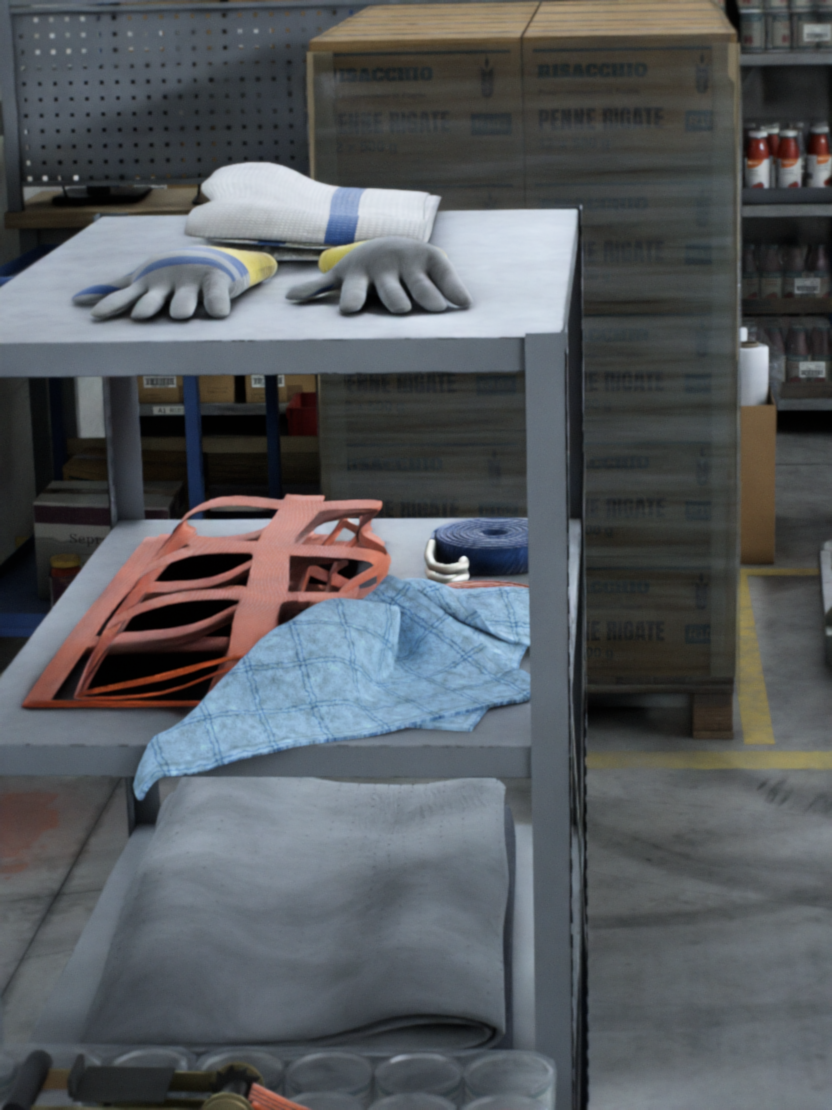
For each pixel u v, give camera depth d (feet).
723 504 16.217
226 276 7.876
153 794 10.693
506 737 7.687
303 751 7.673
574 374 10.082
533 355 7.286
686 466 16.188
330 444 16.319
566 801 7.633
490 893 9.029
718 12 17.543
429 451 16.292
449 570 9.211
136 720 7.929
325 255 8.312
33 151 20.321
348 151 15.832
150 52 20.041
